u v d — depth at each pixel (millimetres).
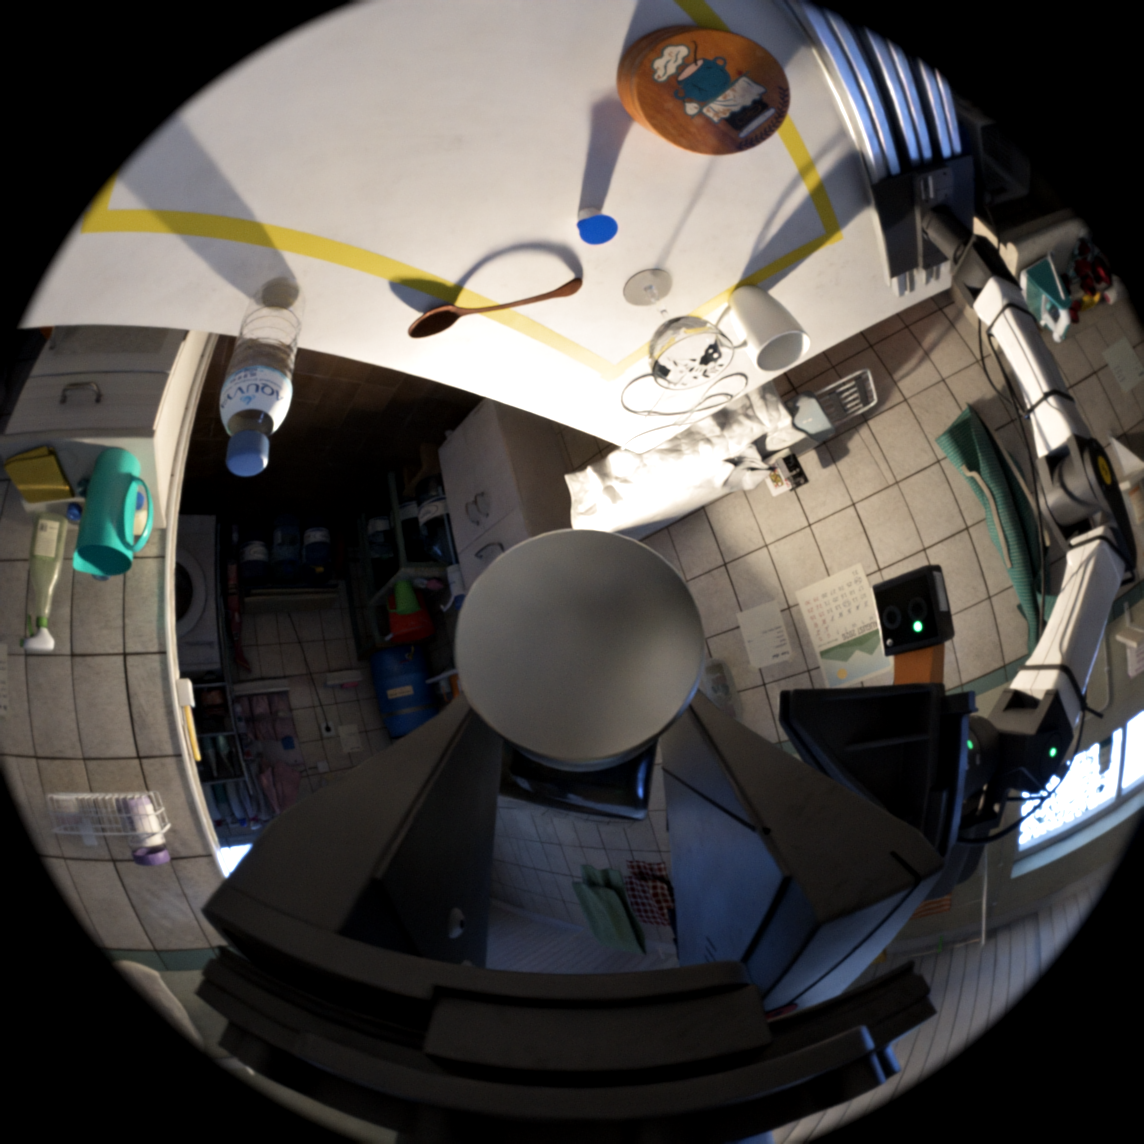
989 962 351
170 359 432
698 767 69
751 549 1311
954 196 201
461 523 1800
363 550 2419
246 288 247
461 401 1805
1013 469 660
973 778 140
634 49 125
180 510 1539
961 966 439
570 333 492
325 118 128
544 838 1994
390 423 1767
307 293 295
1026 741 137
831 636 1131
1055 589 620
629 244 368
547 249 354
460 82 143
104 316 142
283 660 2161
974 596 823
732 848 51
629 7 81
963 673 835
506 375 537
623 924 1182
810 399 835
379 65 99
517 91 165
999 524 694
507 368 524
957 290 669
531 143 224
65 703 301
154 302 183
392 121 160
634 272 411
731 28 92
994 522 714
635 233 353
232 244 193
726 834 54
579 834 1825
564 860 1899
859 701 145
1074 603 159
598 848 1747
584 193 292
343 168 185
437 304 383
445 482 1894
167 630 559
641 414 730
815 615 1168
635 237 359
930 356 850
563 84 165
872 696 147
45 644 266
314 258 261
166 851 343
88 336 261
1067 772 124
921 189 206
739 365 642
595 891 1256
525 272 377
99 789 303
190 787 481
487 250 335
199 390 789
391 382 1524
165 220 117
